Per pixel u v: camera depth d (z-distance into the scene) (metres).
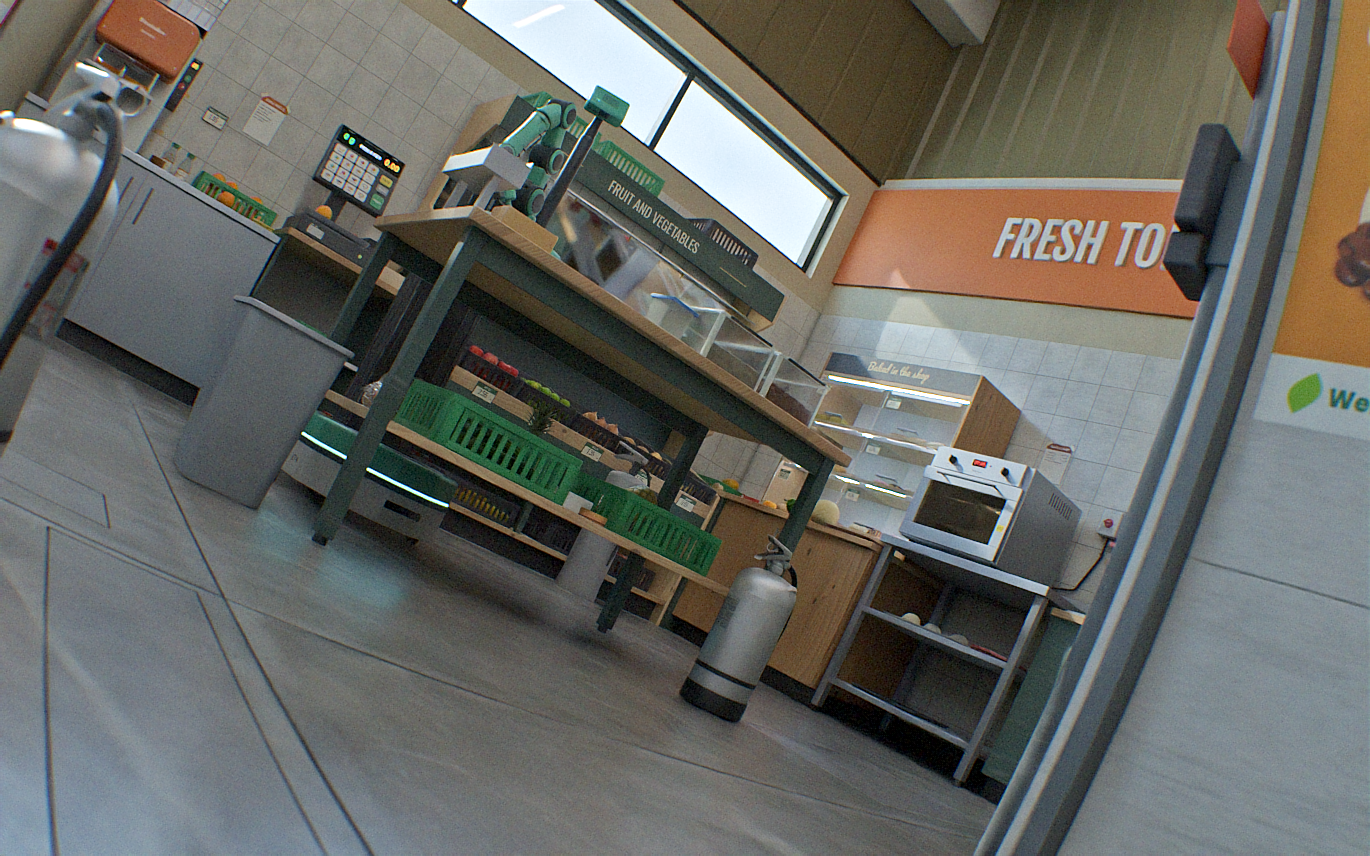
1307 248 1.069
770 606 2.610
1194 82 4.898
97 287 3.482
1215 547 1.027
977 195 5.761
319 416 2.949
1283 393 1.031
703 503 5.290
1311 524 0.946
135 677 0.780
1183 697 0.982
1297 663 0.897
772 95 5.900
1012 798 1.254
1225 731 0.927
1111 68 5.459
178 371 3.741
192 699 0.812
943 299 5.660
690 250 5.234
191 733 0.737
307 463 2.890
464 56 4.766
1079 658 1.276
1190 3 5.156
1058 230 5.177
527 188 3.066
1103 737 1.013
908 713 4.056
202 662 0.928
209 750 0.725
